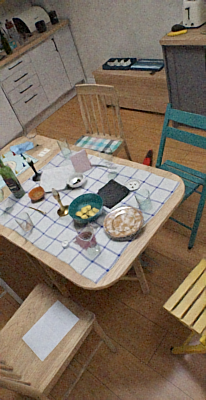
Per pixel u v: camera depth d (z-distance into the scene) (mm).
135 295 2096
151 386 1706
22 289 2387
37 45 3760
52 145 2279
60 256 1532
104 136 2702
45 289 1772
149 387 1705
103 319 2043
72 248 1547
